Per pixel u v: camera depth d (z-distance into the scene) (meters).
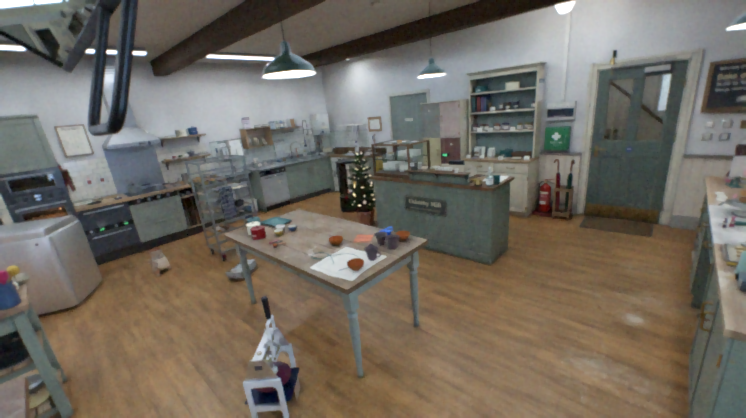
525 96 4.902
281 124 7.153
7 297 1.941
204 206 5.776
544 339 2.516
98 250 4.769
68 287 3.599
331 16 3.894
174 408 2.230
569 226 4.537
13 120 3.987
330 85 7.823
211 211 4.271
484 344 2.527
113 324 3.288
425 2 3.717
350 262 2.246
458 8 4.044
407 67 6.244
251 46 5.046
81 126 4.879
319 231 3.006
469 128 5.403
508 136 5.239
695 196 3.974
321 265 2.327
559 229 4.472
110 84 4.861
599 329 2.563
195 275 4.187
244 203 4.817
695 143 3.874
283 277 3.904
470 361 2.377
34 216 4.573
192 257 4.772
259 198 6.719
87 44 0.688
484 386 2.160
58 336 3.179
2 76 4.259
